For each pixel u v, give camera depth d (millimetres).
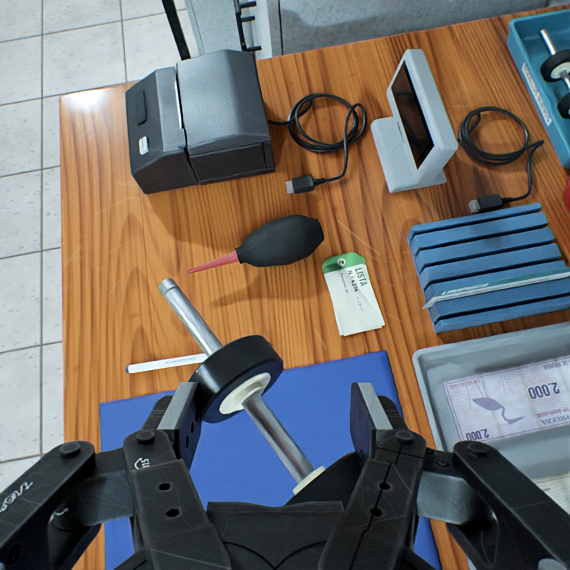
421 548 415
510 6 754
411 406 459
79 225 548
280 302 502
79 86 1622
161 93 513
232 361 168
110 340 498
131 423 466
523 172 540
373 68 603
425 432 450
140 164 503
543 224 485
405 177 532
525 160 545
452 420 450
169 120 500
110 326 503
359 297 497
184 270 521
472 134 561
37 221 1448
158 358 489
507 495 107
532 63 589
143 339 497
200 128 488
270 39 734
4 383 1280
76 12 1744
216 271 518
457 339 479
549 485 418
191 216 544
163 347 492
